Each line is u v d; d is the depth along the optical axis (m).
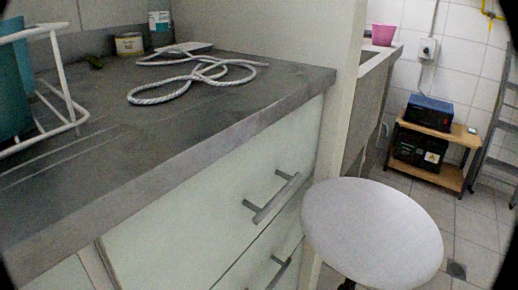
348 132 0.679
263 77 0.452
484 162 1.427
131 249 0.230
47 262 0.148
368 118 0.868
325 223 0.459
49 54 0.542
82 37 0.595
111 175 0.196
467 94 1.525
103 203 0.175
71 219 0.157
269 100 0.347
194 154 0.240
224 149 0.276
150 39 0.755
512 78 1.288
